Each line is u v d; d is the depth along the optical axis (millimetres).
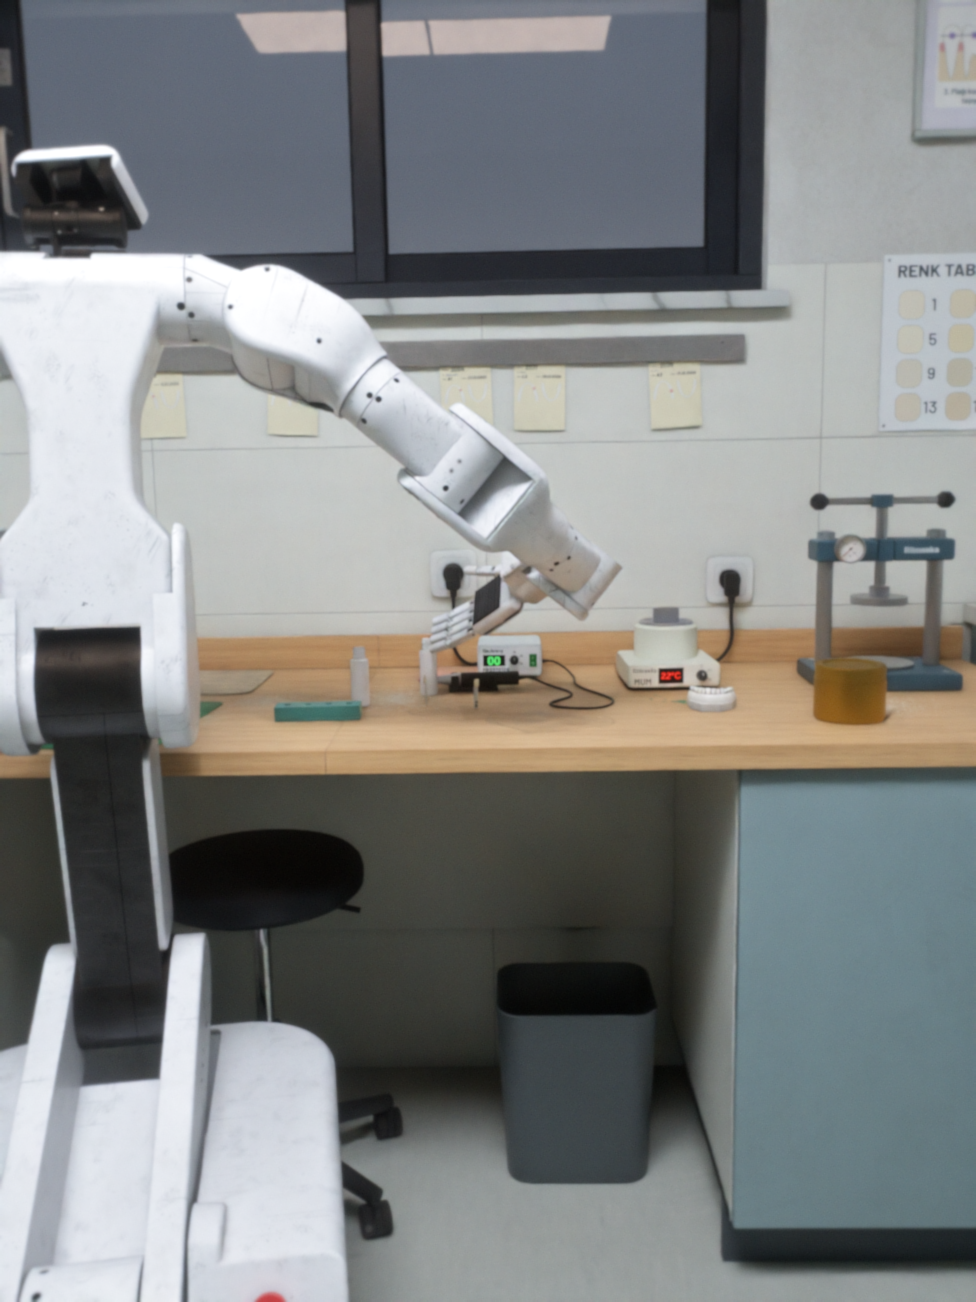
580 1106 1824
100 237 1311
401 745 1494
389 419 1322
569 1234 1733
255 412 2035
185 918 1647
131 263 1292
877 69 1924
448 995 2201
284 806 2113
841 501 1811
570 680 1924
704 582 2065
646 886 2122
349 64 1987
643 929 2171
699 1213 1776
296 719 1645
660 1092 2120
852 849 1496
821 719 1588
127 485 1290
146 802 1345
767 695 1770
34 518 1274
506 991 1982
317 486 2053
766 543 2052
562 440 2031
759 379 2007
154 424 2037
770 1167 1570
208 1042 1469
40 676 1268
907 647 2056
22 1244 1136
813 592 2064
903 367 1996
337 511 2059
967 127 1926
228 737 1557
